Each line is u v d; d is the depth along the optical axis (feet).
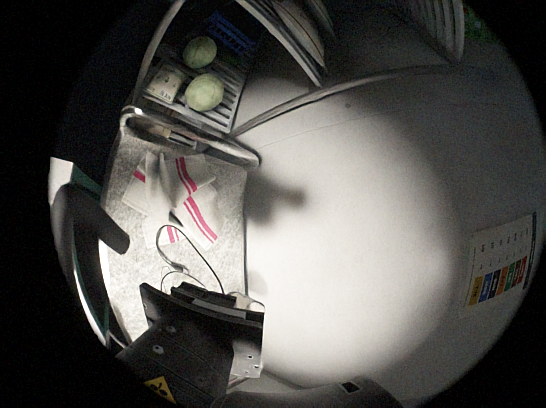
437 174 0.793
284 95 1.768
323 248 1.142
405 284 0.761
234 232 1.293
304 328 1.036
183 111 1.392
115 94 1.230
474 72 0.432
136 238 0.573
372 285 0.882
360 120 1.180
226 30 1.391
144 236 0.621
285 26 0.819
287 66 1.930
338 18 1.669
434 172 0.808
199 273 0.922
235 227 1.311
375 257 0.927
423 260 0.740
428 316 0.572
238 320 0.237
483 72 0.354
